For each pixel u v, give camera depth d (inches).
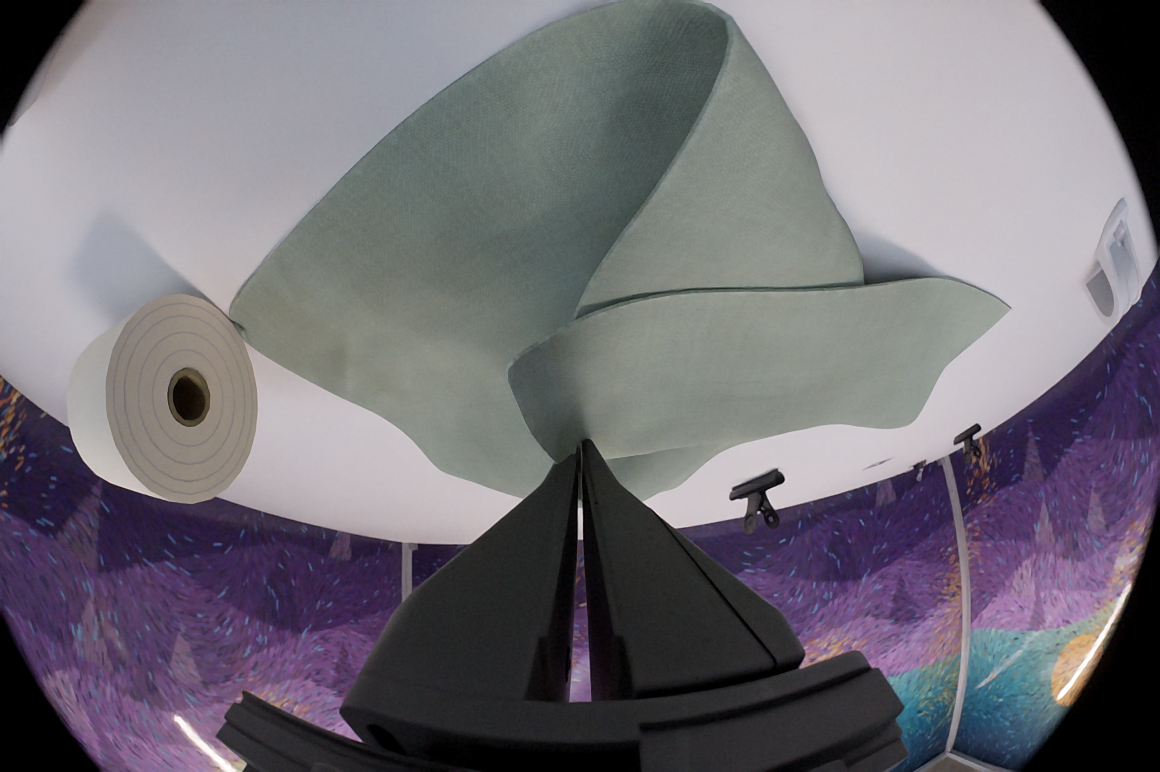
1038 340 4.58
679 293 2.72
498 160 2.15
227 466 2.96
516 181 2.31
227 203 2.00
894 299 2.88
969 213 2.12
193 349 2.63
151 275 2.31
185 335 2.52
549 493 2.90
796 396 3.76
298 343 3.69
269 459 8.13
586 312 2.79
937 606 19.72
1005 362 5.68
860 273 2.59
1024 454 14.13
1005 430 16.96
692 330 3.11
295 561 21.69
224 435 2.99
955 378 6.20
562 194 2.43
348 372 4.35
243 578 16.59
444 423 5.34
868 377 3.86
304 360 4.02
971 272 2.90
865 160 1.99
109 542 7.76
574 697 26.12
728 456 9.36
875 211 2.42
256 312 3.12
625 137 2.04
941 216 2.28
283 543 21.13
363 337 3.73
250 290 2.83
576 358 2.98
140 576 9.06
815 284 2.62
